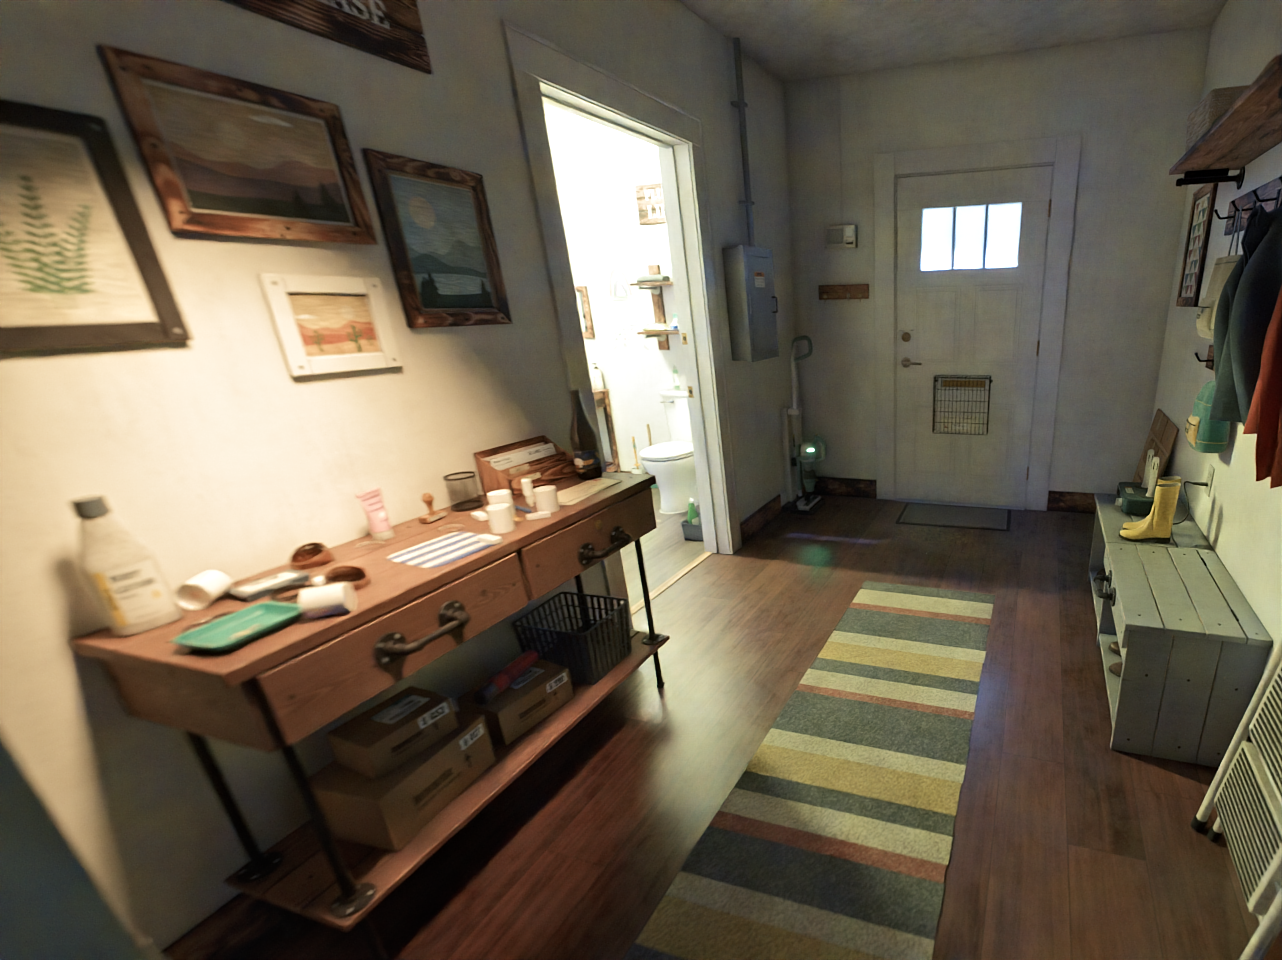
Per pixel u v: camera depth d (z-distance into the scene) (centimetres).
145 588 109.4
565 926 141.4
